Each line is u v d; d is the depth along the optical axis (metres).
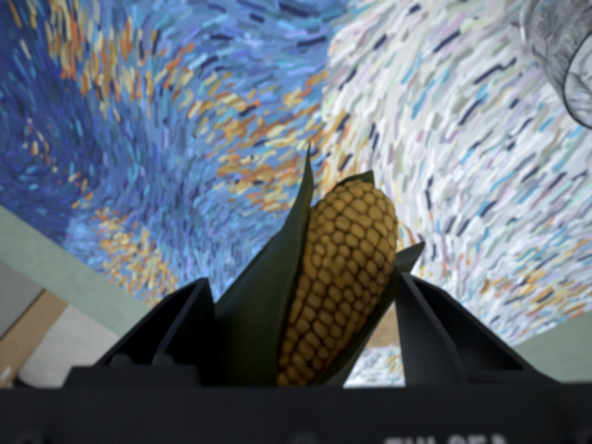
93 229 0.642
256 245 0.545
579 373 0.514
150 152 0.495
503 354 0.090
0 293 1.423
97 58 0.430
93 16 0.400
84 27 0.411
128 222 0.601
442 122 0.361
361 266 0.112
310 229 0.118
